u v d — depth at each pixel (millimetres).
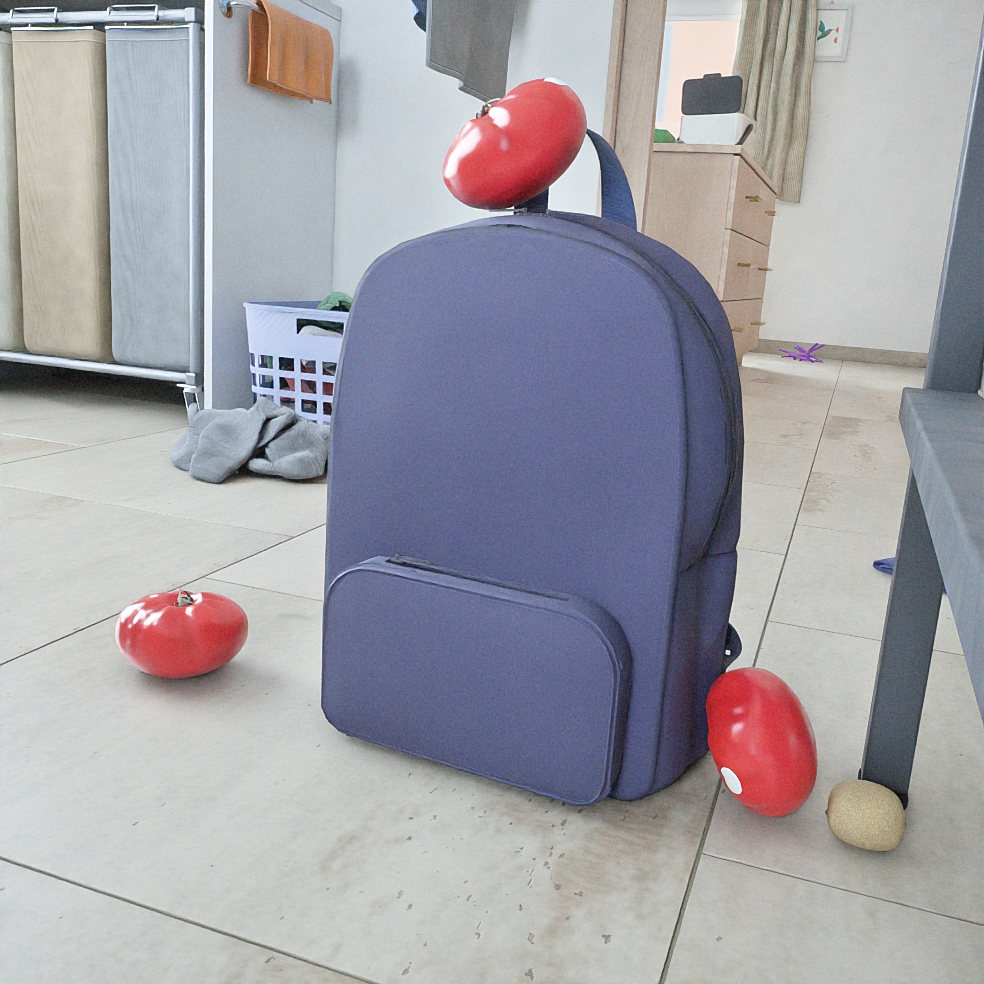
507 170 662
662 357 623
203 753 718
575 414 649
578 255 635
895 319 4970
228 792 669
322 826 637
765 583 1218
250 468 1585
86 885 564
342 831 633
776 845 651
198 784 676
